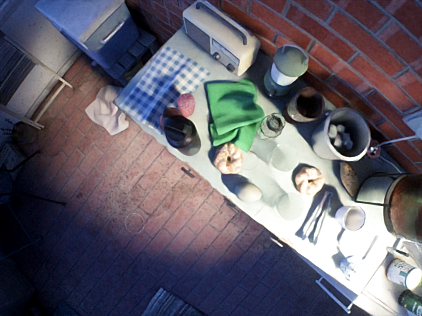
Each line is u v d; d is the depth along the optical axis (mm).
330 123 735
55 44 1441
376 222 699
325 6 462
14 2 935
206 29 662
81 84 1691
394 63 445
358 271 673
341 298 1431
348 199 713
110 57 1205
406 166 709
